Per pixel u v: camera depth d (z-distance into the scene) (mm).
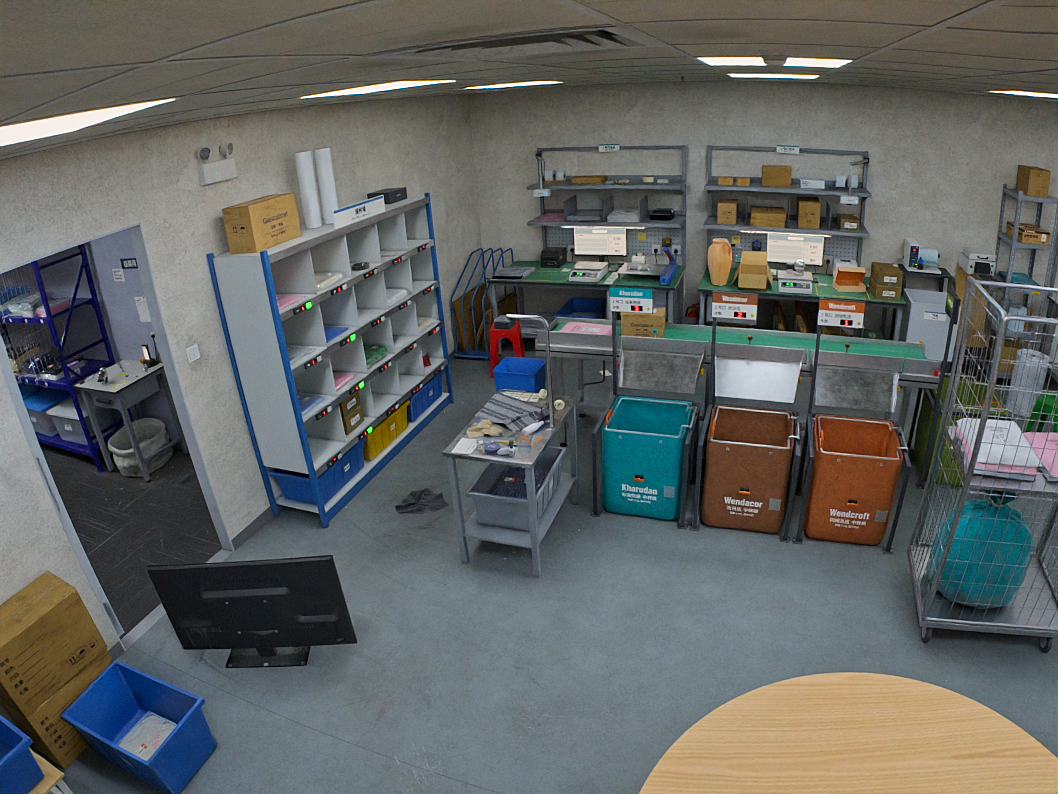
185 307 3422
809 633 2986
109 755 2356
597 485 3990
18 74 655
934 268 5263
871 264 5653
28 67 633
